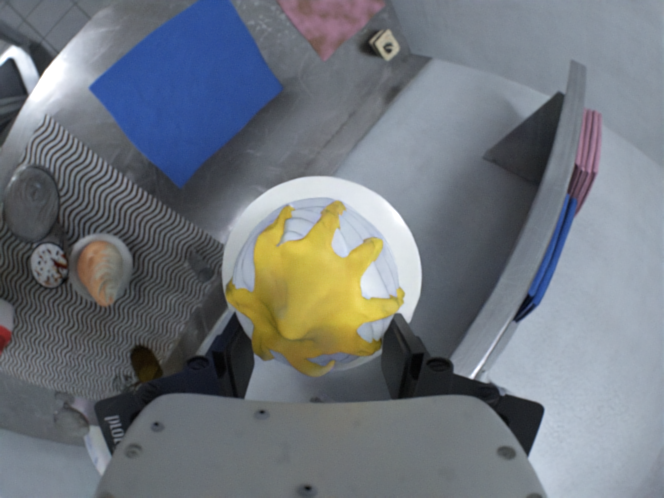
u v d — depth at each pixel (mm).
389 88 767
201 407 64
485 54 648
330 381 564
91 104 318
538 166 501
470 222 577
